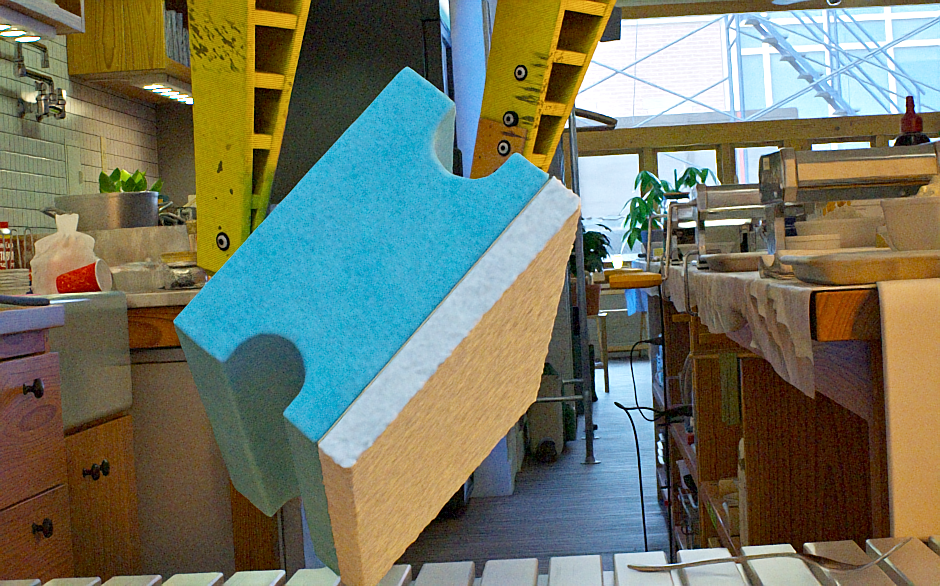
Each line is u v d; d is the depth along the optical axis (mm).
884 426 1707
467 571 1509
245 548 4874
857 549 1494
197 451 4976
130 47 6816
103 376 4537
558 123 528
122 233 5814
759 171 2535
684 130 20193
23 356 3898
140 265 5485
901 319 1652
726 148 20183
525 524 7937
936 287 1655
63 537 3862
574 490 8991
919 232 1800
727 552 1523
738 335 3721
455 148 8175
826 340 1669
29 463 3660
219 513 4975
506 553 7180
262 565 4872
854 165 2371
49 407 3821
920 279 1684
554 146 529
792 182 2369
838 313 1668
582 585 1413
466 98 8931
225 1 442
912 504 1653
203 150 458
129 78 7087
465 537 7661
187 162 8233
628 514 8052
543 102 521
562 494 8866
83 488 4340
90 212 5850
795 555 1405
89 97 7130
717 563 1473
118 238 5815
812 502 3231
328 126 8181
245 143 449
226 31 444
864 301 1666
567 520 7982
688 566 1442
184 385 4974
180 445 4978
